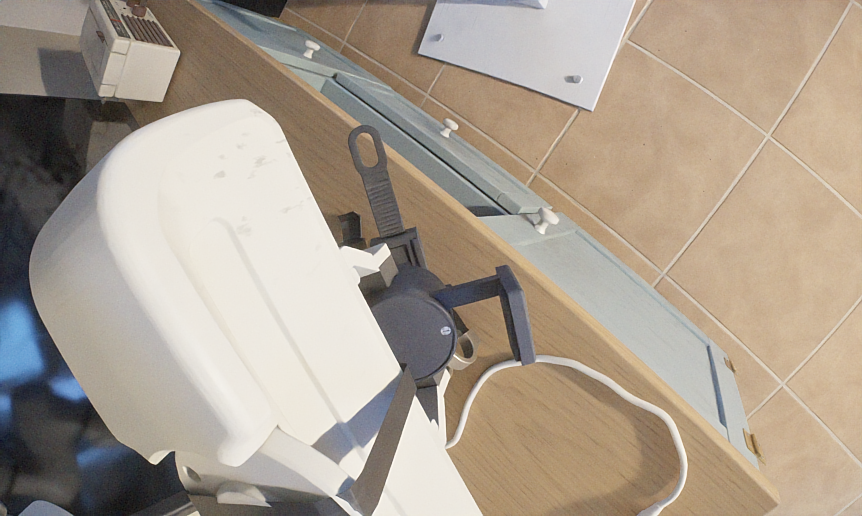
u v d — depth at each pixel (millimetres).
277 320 103
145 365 71
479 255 415
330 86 773
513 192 714
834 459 596
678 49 700
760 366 681
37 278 77
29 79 945
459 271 428
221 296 90
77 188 71
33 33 1174
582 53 791
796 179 616
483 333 421
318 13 1165
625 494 357
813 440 622
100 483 242
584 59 791
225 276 93
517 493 419
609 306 489
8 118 464
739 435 371
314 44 741
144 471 270
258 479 89
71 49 1237
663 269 773
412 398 141
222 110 98
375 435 120
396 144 709
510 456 419
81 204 66
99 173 64
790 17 571
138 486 258
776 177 637
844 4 507
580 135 830
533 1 793
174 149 78
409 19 1006
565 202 865
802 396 636
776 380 665
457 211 423
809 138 592
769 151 638
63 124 533
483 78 926
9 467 206
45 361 282
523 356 157
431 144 697
